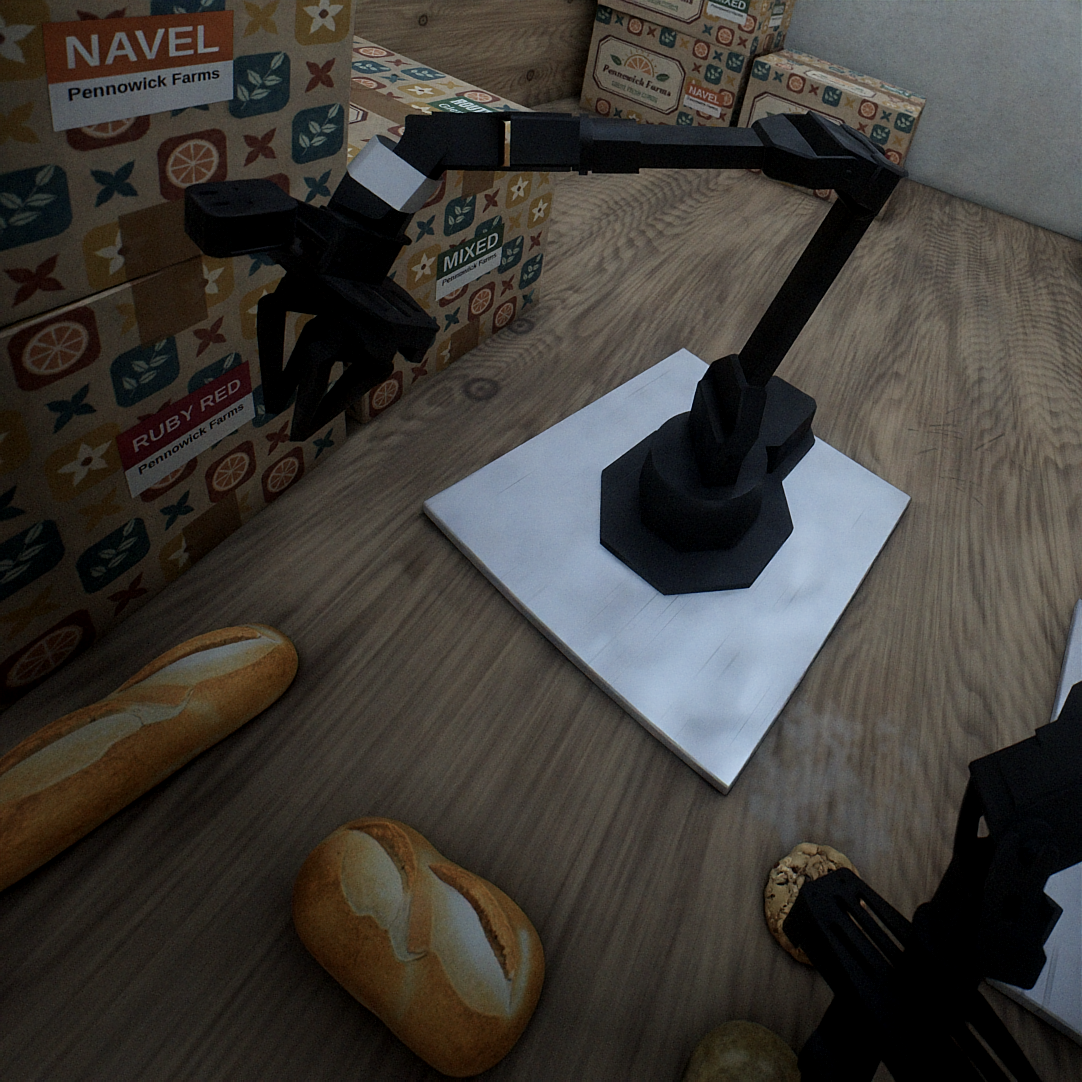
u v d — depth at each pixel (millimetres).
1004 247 1709
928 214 1759
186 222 290
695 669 495
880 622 607
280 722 354
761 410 588
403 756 369
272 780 324
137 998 242
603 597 527
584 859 354
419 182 381
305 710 367
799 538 657
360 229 364
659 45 1575
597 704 454
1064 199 1935
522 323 842
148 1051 234
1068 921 381
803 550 645
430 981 252
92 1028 235
